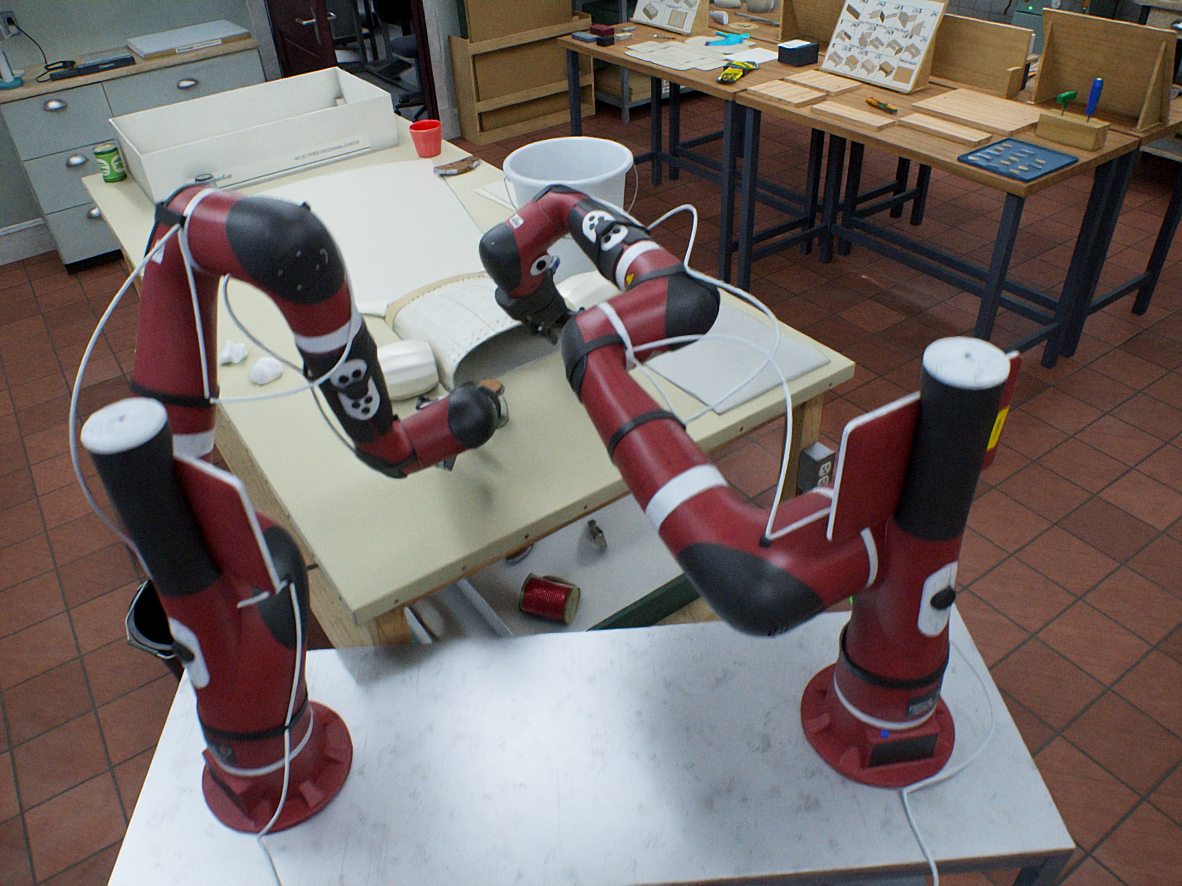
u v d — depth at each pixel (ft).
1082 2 14.152
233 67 14.083
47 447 10.558
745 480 9.310
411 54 18.174
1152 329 11.142
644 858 3.647
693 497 3.456
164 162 8.614
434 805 3.894
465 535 4.803
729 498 3.475
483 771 4.014
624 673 4.401
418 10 17.027
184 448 3.715
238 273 3.391
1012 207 8.408
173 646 3.392
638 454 3.615
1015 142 8.967
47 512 9.584
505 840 3.746
